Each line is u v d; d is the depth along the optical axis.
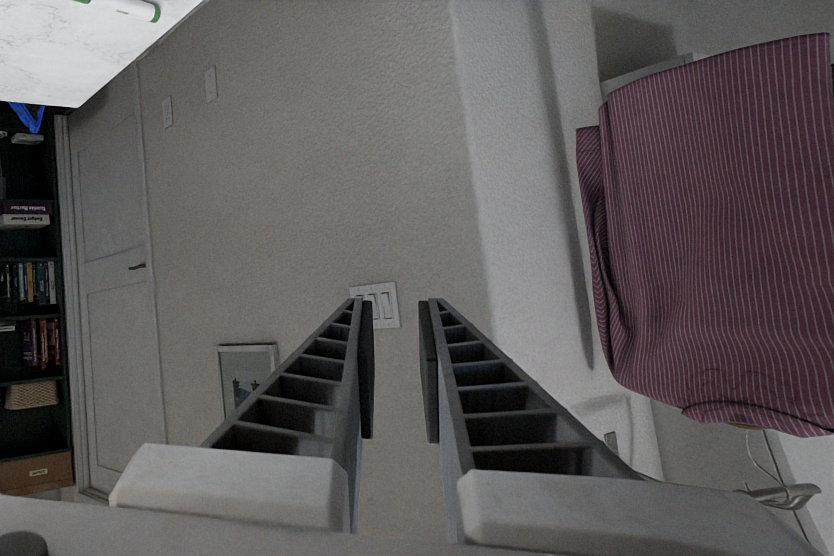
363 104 1.919
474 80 1.664
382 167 1.860
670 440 1.772
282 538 0.062
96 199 3.712
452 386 0.104
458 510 0.073
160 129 2.935
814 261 1.363
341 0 1.992
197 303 2.684
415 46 1.763
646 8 2.101
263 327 2.318
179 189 2.798
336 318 0.142
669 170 1.567
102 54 0.835
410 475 1.787
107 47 0.816
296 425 0.103
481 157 1.634
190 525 0.065
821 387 1.376
